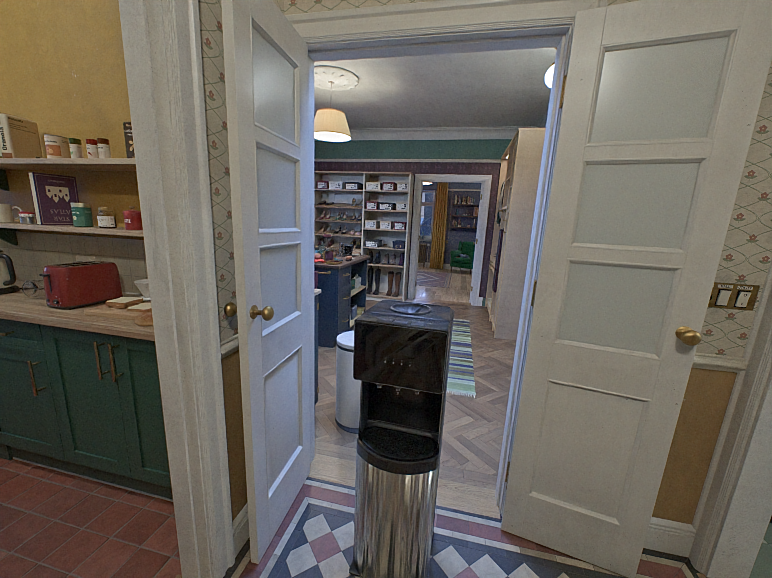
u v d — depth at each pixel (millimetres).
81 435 1562
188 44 906
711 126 998
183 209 950
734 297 1211
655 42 1014
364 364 1082
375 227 5576
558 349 1280
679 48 1001
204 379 1078
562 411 1320
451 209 10045
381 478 1144
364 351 1073
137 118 903
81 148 1563
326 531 1479
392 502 1149
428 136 5405
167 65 870
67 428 1563
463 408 2525
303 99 1365
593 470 1312
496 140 5219
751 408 1206
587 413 1284
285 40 1188
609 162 1114
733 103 966
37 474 1717
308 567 1322
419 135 5428
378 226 5727
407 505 1148
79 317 1397
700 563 1365
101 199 1764
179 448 1119
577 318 1246
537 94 3770
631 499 1270
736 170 989
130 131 1481
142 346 1354
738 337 1238
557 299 1250
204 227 1022
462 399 2655
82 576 1251
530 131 3615
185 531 1197
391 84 3682
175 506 1182
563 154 1159
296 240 1411
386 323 1033
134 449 1488
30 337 1506
